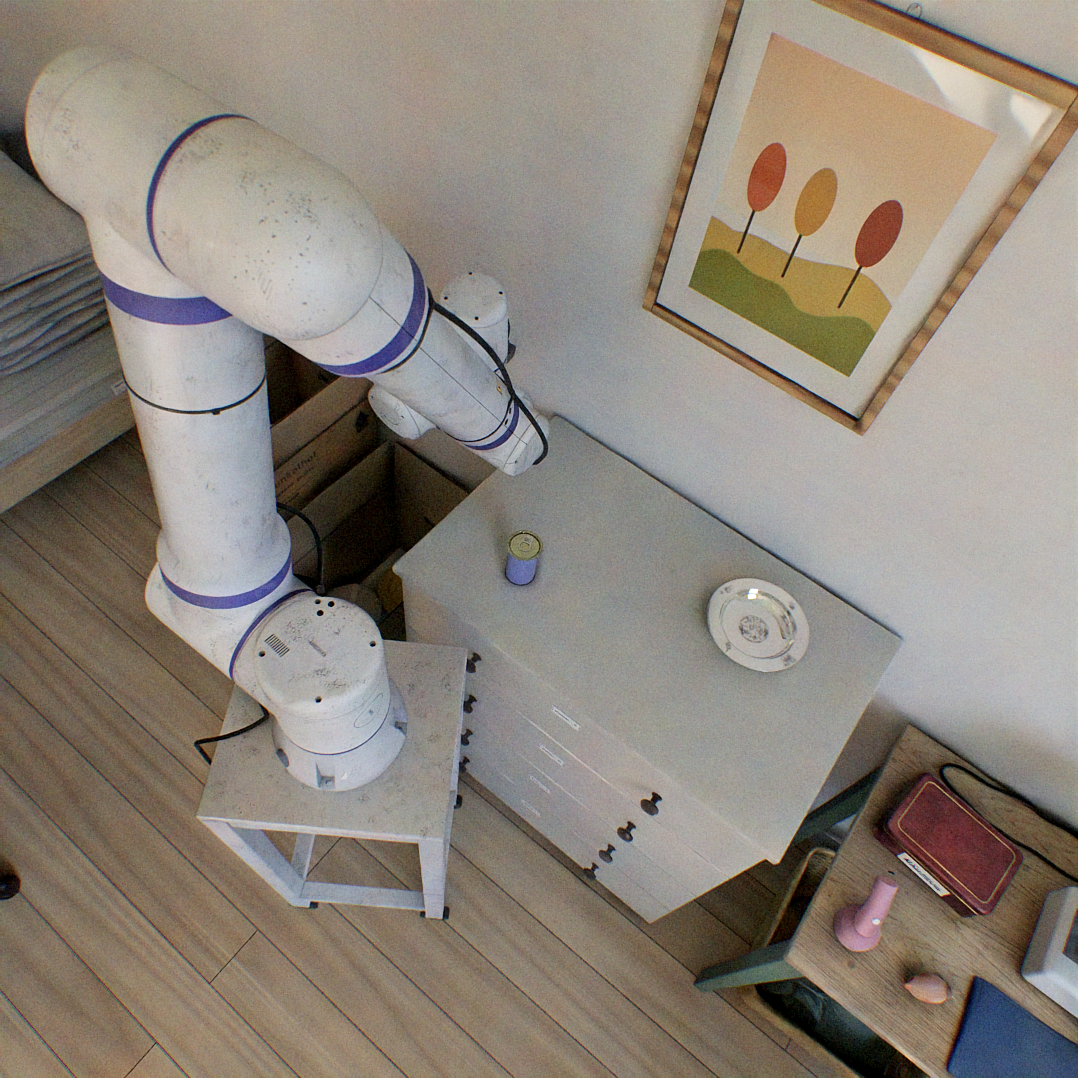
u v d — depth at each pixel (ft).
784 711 4.271
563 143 3.889
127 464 8.408
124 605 7.542
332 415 6.160
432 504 7.152
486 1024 6.013
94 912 6.145
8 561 7.664
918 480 3.874
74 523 7.962
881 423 3.794
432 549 4.593
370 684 3.179
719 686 4.311
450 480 6.751
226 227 1.758
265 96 5.083
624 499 4.932
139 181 1.834
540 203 4.230
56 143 1.921
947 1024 4.140
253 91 5.126
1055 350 3.085
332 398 5.979
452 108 4.183
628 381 4.699
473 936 6.326
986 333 3.208
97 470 8.329
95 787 6.637
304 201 1.758
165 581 3.180
